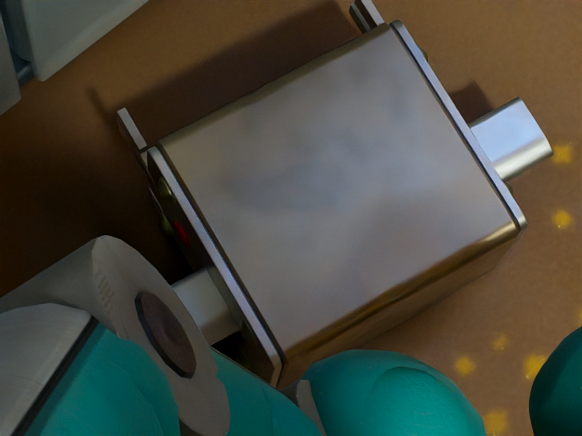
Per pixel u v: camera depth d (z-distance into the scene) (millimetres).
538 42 336
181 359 153
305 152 294
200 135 294
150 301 155
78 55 327
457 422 188
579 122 331
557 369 221
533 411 224
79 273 149
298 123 296
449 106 299
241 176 292
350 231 291
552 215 325
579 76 334
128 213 319
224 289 291
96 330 143
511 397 314
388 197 293
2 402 123
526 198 326
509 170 311
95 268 148
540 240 324
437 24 335
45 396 127
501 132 312
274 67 330
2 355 132
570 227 325
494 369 316
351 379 189
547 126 331
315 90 298
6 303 152
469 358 316
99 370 136
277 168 293
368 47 301
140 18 330
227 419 157
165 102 326
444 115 298
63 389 129
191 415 149
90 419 128
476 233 292
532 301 320
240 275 287
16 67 319
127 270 155
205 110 326
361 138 296
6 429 119
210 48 330
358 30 333
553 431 220
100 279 148
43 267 315
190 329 162
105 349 140
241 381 167
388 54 301
